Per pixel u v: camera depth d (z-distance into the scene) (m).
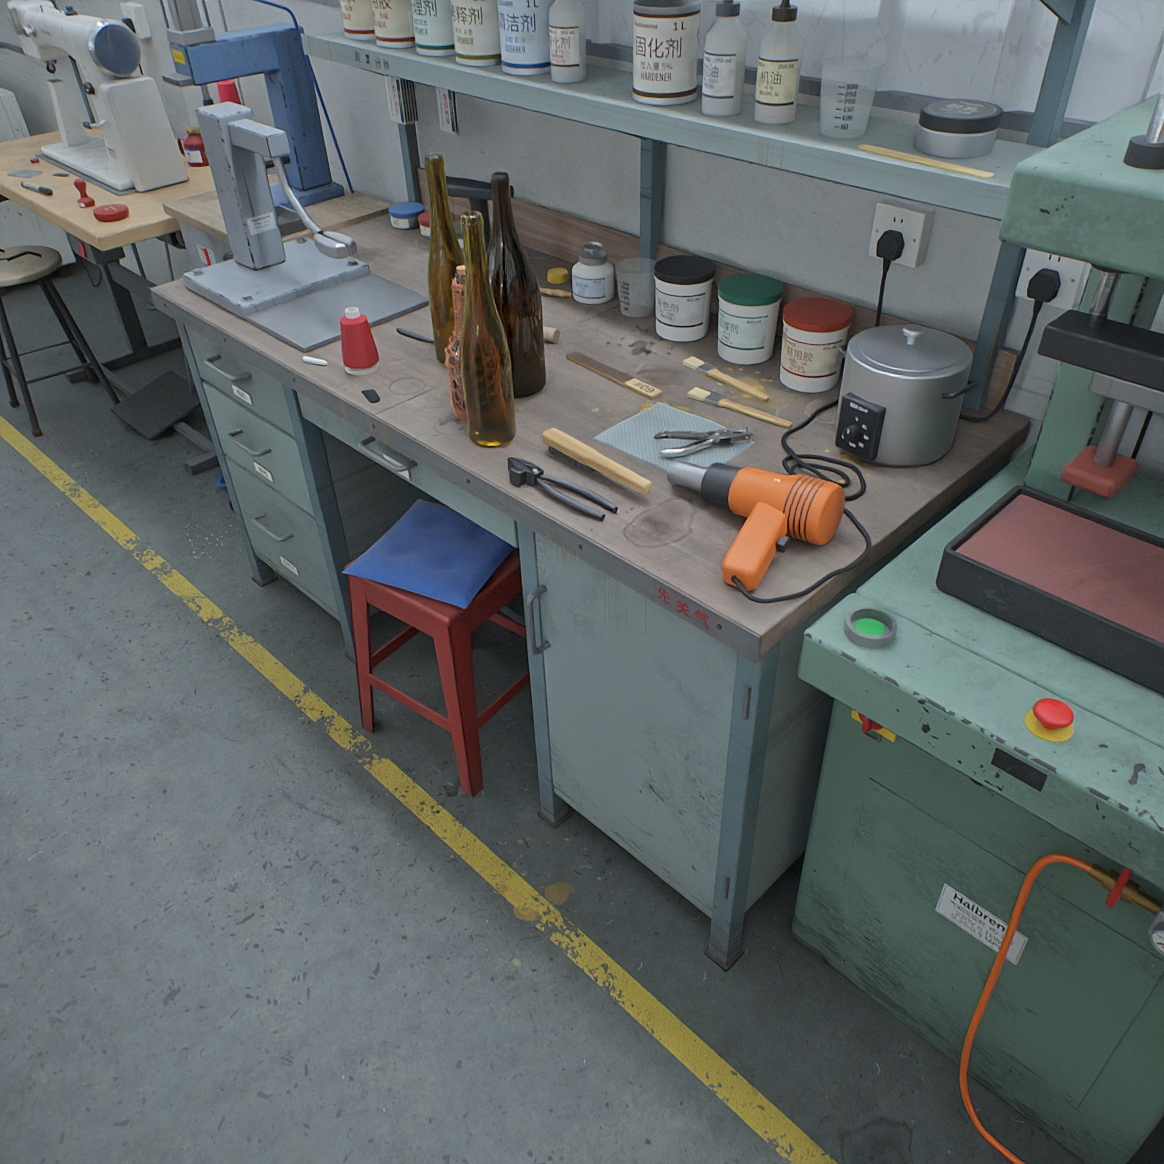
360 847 1.926
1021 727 1.061
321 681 2.290
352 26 2.037
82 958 1.762
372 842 1.934
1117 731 1.054
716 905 1.628
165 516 2.838
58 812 2.017
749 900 1.646
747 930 1.764
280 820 1.983
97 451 3.132
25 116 4.155
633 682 1.496
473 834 1.942
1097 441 1.336
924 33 1.446
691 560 1.305
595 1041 1.617
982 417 1.553
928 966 1.496
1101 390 1.062
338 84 2.491
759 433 1.556
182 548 2.714
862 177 1.319
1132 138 0.948
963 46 1.417
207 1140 1.519
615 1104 1.540
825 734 1.555
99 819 1.999
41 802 2.038
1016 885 1.283
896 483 1.434
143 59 3.174
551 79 1.735
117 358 3.573
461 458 1.522
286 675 2.309
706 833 1.549
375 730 2.165
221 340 1.940
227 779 2.070
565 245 2.121
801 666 1.221
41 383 3.507
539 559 1.526
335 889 1.854
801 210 1.704
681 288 1.752
